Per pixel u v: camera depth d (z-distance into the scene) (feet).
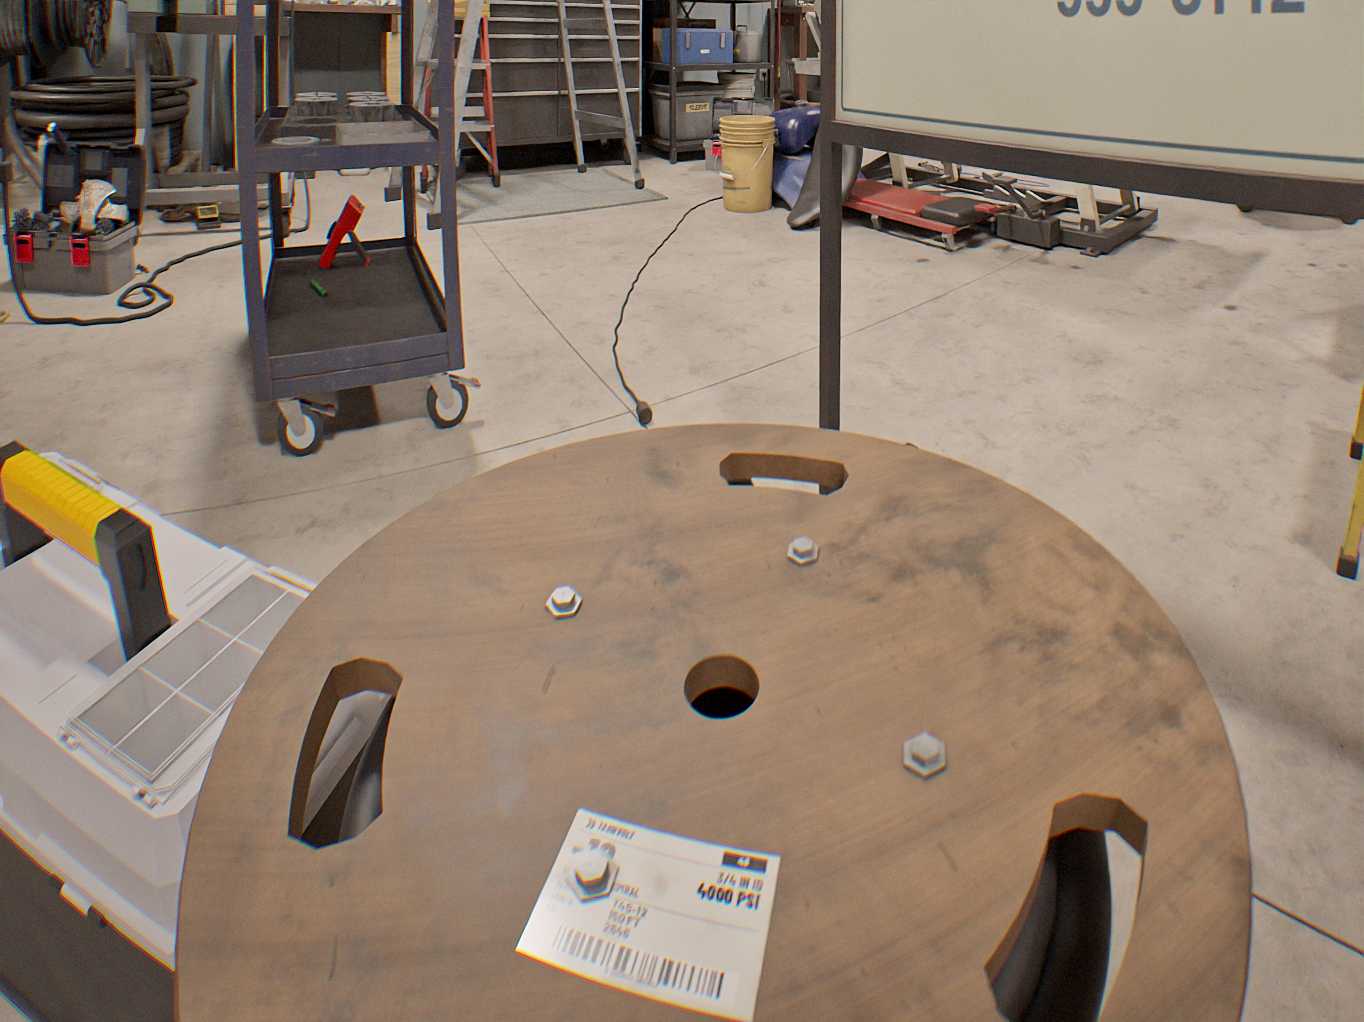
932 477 1.551
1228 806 0.658
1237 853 0.592
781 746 0.848
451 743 0.760
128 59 6.819
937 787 0.775
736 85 16.911
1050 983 0.606
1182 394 4.951
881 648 1.041
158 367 4.056
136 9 6.662
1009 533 1.327
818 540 1.332
